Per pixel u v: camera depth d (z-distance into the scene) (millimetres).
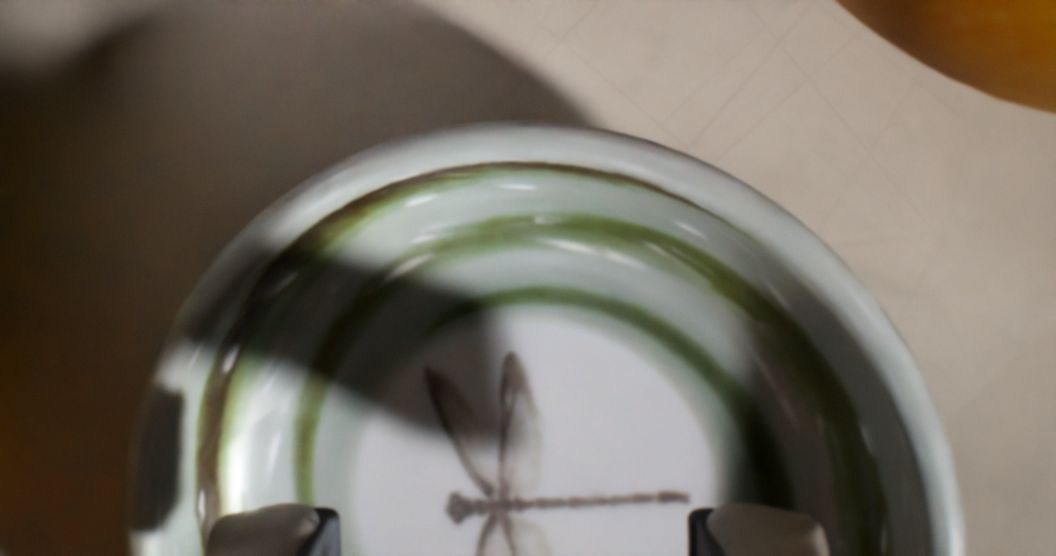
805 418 157
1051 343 163
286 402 170
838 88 167
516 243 164
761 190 169
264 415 169
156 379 160
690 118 171
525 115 175
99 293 186
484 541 167
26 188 188
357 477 170
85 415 186
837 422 154
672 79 171
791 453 158
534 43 174
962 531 143
